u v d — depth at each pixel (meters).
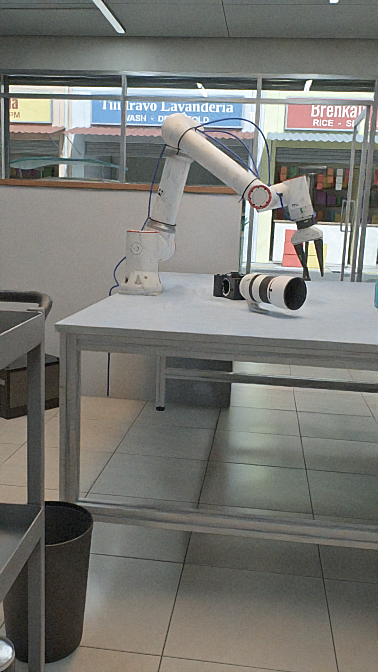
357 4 5.157
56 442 2.778
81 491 2.302
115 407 3.313
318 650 1.504
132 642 1.504
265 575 1.811
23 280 3.413
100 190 3.275
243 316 1.865
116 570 1.805
